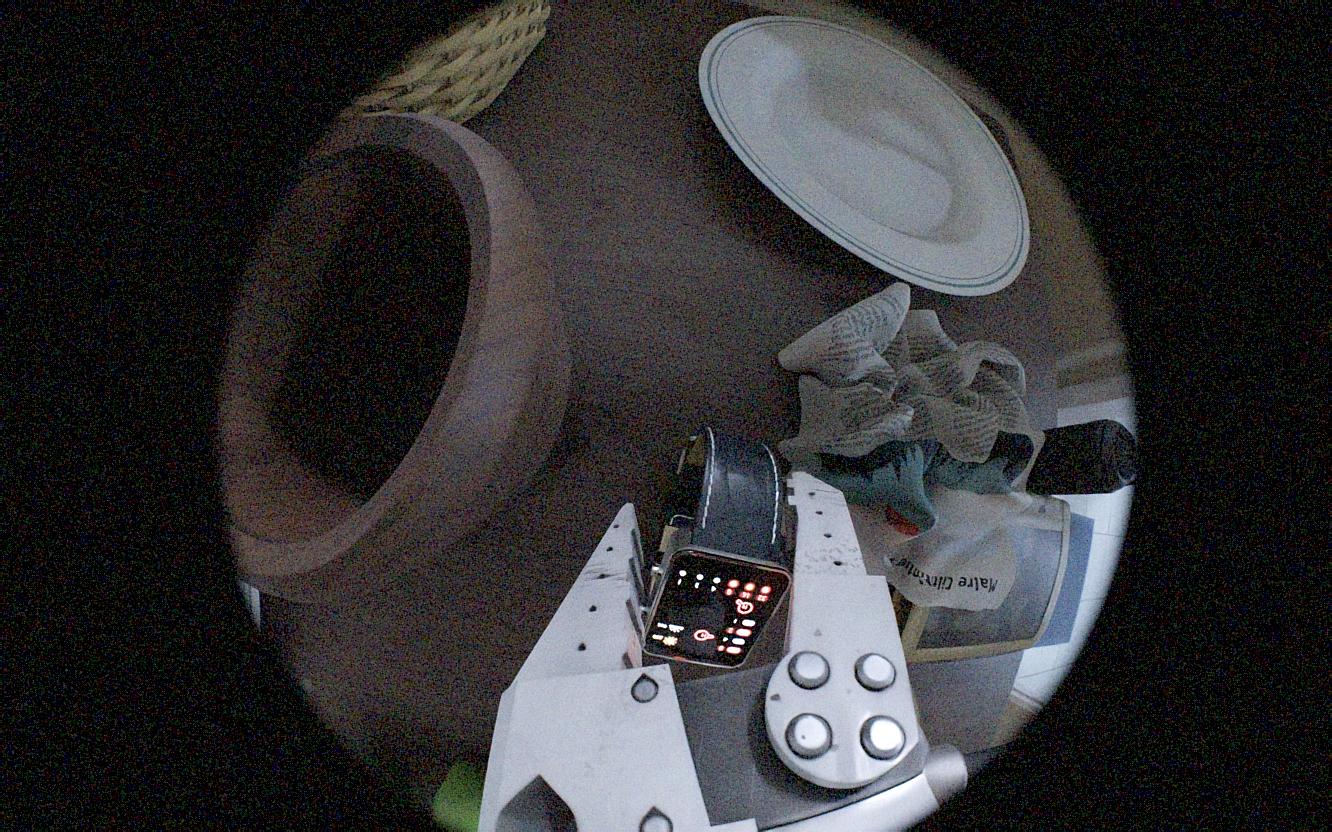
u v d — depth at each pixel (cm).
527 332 5.0
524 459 6.7
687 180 17.1
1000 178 18.1
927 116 19.4
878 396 13.5
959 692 15.9
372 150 5.2
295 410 7.7
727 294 16.6
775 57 17.3
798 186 15.4
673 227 16.7
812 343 14.0
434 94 12.7
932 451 12.4
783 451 14.7
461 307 10.9
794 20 17.4
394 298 9.9
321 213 6.1
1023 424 14.5
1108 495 111.3
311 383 8.4
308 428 8.0
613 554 8.9
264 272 5.8
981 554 13.8
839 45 18.0
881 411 13.4
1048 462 13.7
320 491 7.2
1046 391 18.8
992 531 14.2
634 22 18.5
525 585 14.3
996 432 13.2
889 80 19.0
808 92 18.5
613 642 6.4
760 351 16.5
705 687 5.2
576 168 16.5
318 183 5.4
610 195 16.6
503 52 13.7
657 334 16.0
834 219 15.4
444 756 12.7
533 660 6.1
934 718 15.5
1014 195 17.9
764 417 16.2
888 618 5.0
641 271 16.3
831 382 15.6
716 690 5.1
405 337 11.0
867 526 12.8
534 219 5.4
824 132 18.1
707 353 16.2
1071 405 38.8
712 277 16.6
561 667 5.9
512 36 14.0
